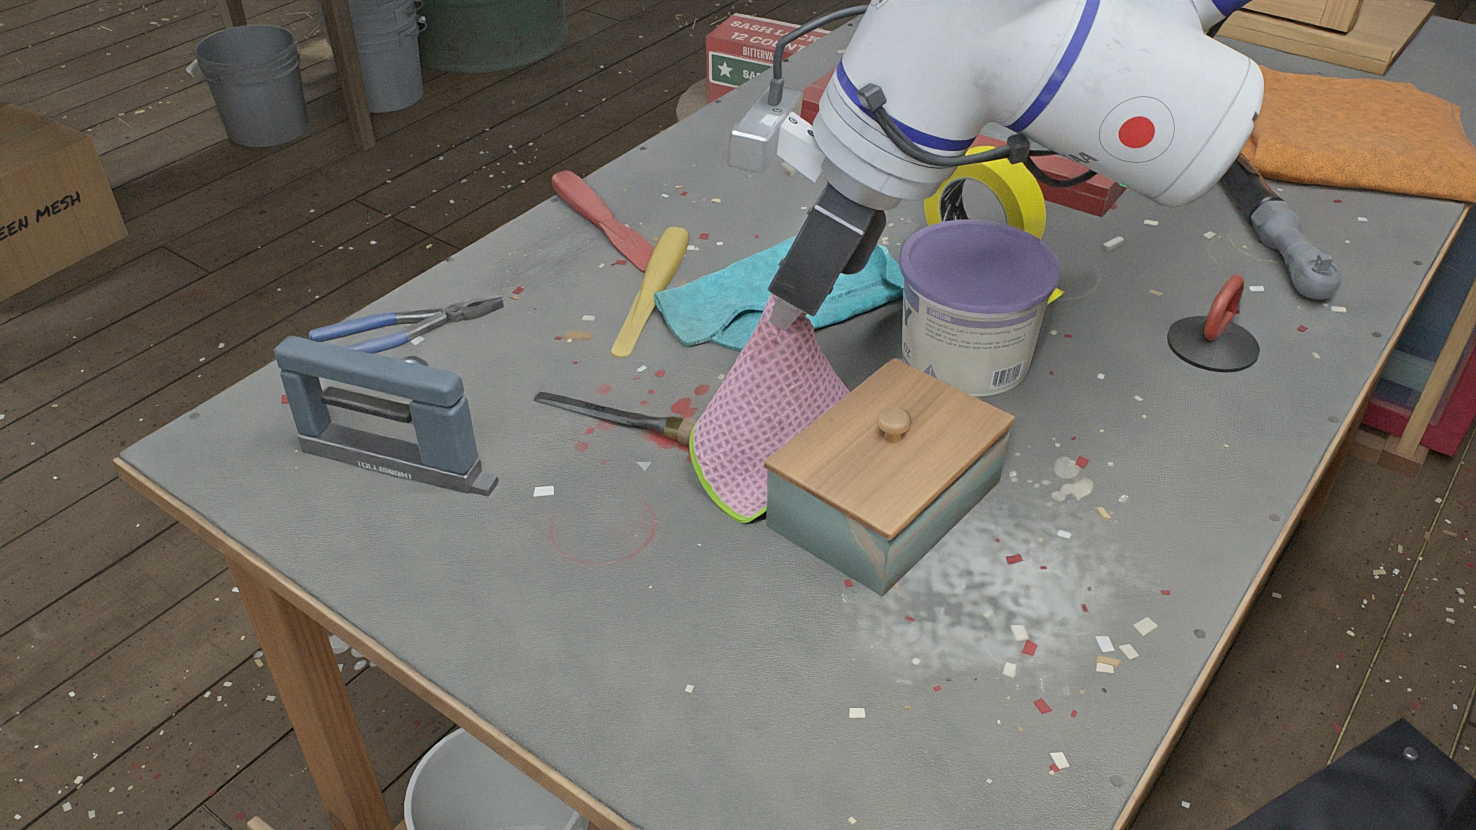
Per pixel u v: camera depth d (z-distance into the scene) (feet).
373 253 9.230
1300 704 6.061
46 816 5.607
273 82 10.198
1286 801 5.596
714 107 4.807
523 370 3.528
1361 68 5.035
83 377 8.089
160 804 5.653
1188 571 2.926
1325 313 3.734
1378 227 4.113
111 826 5.567
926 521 2.871
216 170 10.217
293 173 10.174
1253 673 6.207
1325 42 5.068
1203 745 5.880
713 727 2.589
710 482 3.088
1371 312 3.738
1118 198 4.263
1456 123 4.584
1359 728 5.956
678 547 2.990
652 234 4.090
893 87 2.391
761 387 2.996
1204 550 2.978
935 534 2.957
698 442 3.092
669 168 4.434
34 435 7.640
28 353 8.286
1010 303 3.196
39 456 7.490
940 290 3.265
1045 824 2.413
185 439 3.301
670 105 11.112
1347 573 6.727
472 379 3.497
